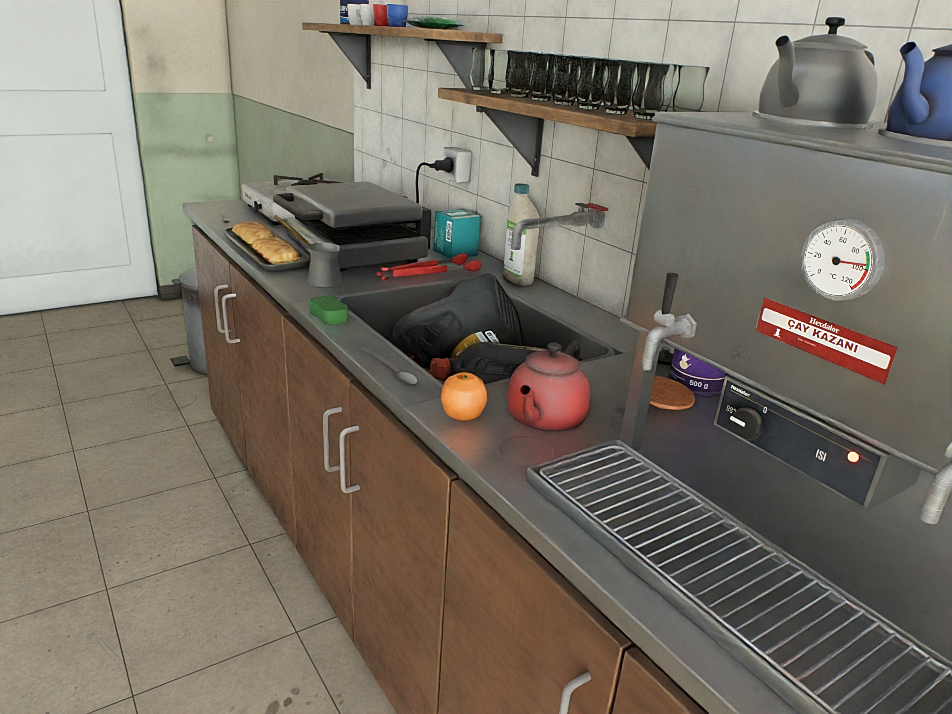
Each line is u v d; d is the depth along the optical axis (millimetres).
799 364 751
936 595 794
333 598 1723
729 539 860
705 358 856
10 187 3375
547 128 1636
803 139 700
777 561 825
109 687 1640
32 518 2169
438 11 1925
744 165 762
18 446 2521
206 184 3807
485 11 1750
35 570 1968
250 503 2310
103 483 2356
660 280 894
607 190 1511
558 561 834
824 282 697
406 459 1199
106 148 3537
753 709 641
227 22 3553
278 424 1851
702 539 857
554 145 1627
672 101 1323
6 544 2056
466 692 1170
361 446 1367
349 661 1756
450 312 1450
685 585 781
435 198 2124
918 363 647
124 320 3624
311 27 2173
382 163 2375
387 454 1265
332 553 1660
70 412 2759
